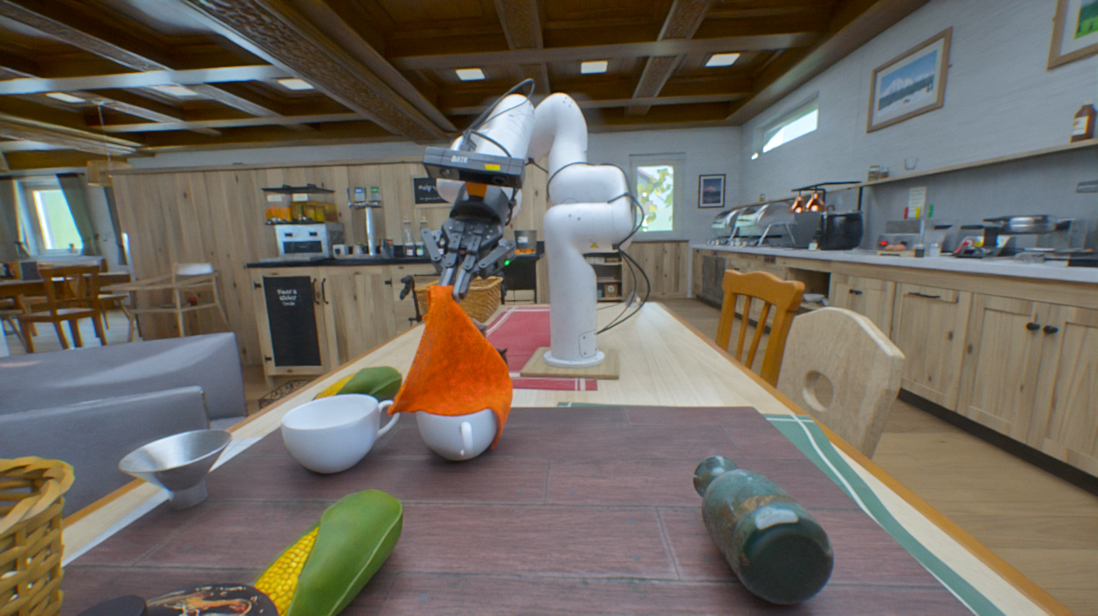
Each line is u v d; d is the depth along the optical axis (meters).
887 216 3.402
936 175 2.938
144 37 3.774
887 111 3.384
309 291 2.905
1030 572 1.247
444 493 0.440
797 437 0.541
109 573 0.345
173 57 4.069
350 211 3.397
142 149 6.683
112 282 4.892
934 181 2.955
